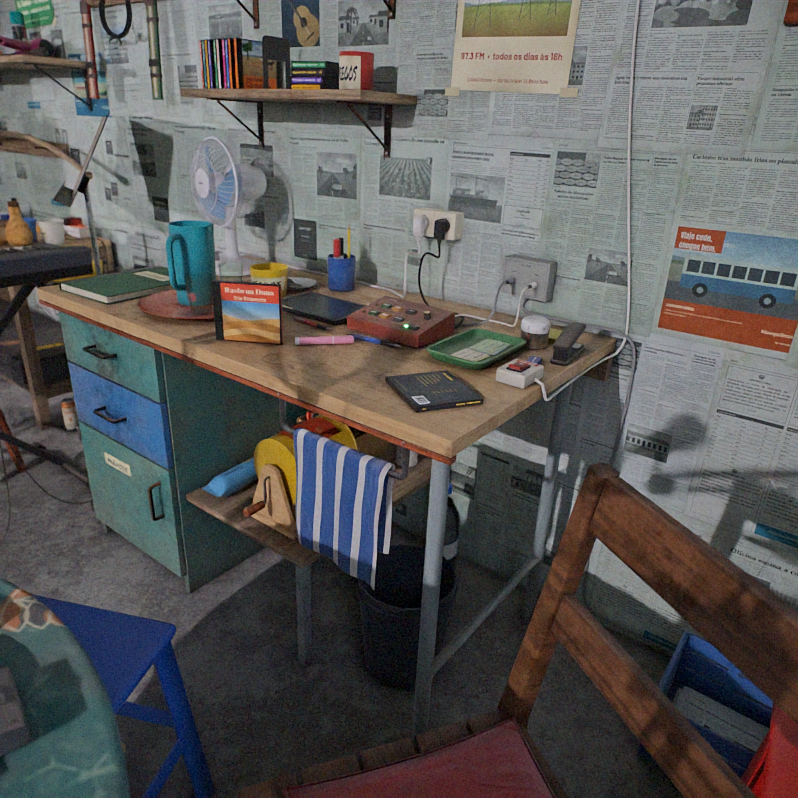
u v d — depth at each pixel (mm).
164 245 2444
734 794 598
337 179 1824
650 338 1413
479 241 1601
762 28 1128
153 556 1798
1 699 530
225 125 2040
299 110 1833
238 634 1639
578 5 1298
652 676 1569
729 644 612
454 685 1518
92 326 1612
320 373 1176
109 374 1633
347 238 1867
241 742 1356
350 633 1659
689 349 1369
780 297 1235
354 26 1638
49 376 2659
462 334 1369
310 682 1509
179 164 2240
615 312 1441
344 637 1645
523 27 1378
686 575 663
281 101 1812
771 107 1153
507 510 1803
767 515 1372
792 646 556
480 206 1571
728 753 1232
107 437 1752
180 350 1322
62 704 557
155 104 2222
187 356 1315
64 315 1689
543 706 1473
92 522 2058
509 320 1556
